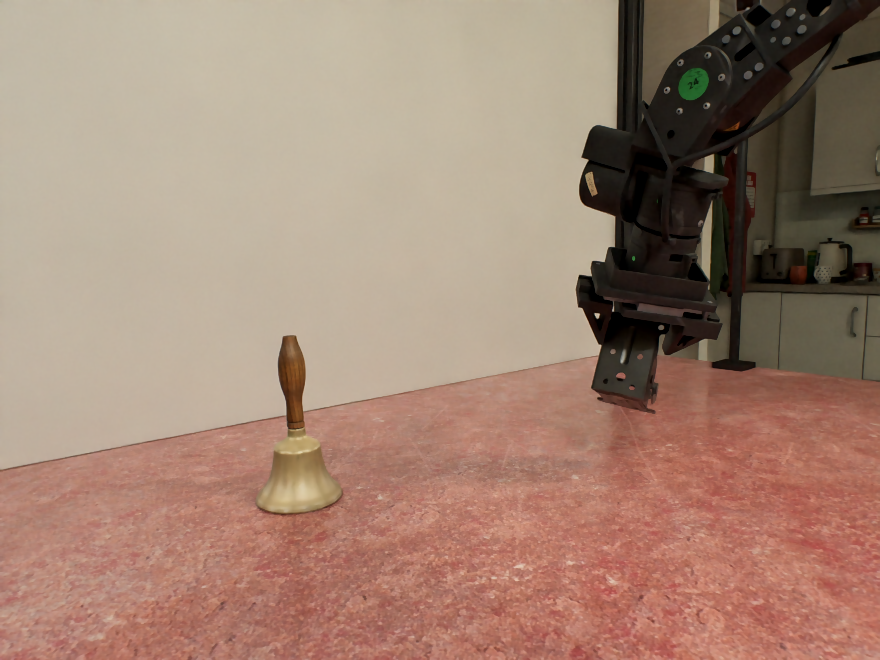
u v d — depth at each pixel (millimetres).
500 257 1146
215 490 600
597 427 793
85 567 452
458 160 1060
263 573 438
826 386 1006
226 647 354
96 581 431
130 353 749
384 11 939
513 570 434
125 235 734
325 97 888
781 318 3172
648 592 402
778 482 590
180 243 775
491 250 1129
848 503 538
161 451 730
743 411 858
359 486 603
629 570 431
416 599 400
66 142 688
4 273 661
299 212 877
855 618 369
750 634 356
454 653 344
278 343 873
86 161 702
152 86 739
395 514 535
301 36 856
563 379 1109
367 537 491
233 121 805
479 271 1114
